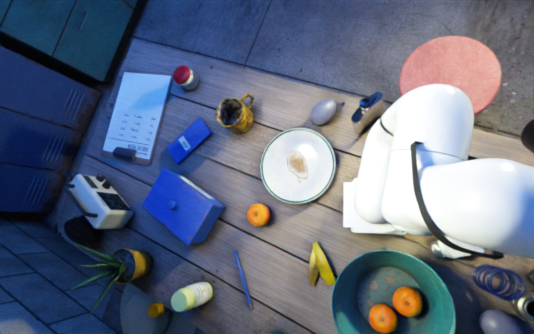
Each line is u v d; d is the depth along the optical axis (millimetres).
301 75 1724
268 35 1835
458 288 701
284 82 926
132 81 1117
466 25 1488
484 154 728
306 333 791
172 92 1056
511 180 240
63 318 1325
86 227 983
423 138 331
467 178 259
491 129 1388
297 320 804
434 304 681
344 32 1683
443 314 653
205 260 916
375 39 1621
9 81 1691
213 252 912
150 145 1043
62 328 1266
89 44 1921
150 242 987
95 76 2023
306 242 828
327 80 1670
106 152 1103
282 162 882
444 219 271
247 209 898
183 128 1018
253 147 925
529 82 1365
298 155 870
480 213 245
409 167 332
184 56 1065
